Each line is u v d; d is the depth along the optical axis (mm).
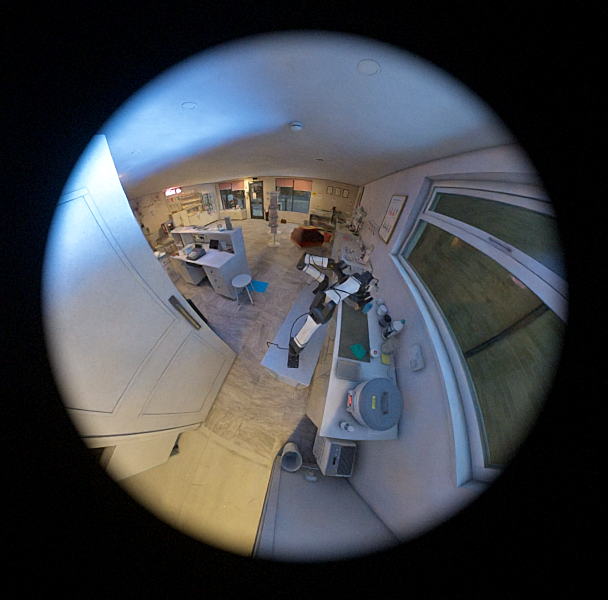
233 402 1040
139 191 1311
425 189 669
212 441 686
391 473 271
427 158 475
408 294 825
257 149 1089
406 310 810
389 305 1077
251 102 266
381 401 435
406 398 512
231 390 1128
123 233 201
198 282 2157
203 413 801
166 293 477
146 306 368
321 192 4550
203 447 611
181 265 1752
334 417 509
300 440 863
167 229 3214
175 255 1657
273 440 835
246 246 3567
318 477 494
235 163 1698
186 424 568
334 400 576
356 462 535
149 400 327
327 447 591
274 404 1110
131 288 284
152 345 404
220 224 1556
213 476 429
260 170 2826
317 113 388
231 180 4650
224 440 731
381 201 1629
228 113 317
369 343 849
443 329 504
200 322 780
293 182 4545
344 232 2704
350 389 622
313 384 1206
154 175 905
